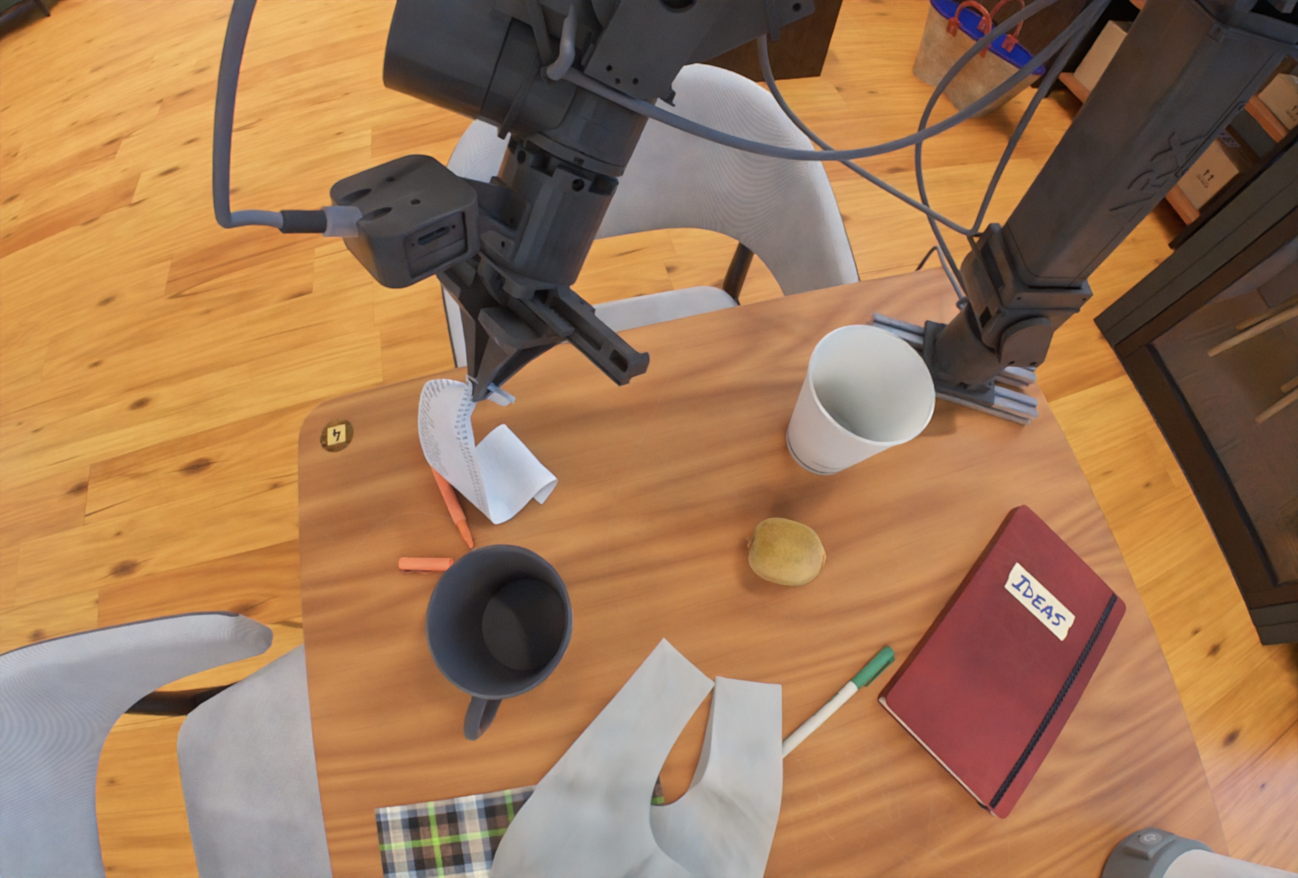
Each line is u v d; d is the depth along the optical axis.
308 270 1.430
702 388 0.454
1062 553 0.381
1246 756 0.901
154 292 1.404
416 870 0.301
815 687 0.357
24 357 1.308
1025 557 0.381
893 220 1.539
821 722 0.341
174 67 1.944
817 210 0.593
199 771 0.541
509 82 0.189
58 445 1.190
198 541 1.104
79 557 1.069
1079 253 0.268
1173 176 0.209
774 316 0.486
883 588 0.386
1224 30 0.136
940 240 0.376
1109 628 0.356
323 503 0.406
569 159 0.216
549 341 0.267
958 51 1.661
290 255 1.454
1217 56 0.151
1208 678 0.986
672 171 0.667
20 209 1.596
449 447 0.345
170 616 0.418
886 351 0.363
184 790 0.531
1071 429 1.259
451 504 0.399
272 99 1.788
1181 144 0.192
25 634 0.979
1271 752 0.897
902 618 0.377
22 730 0.360
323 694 0.347
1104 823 0.308
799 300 0.494
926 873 0.303
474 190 0.194
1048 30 1.736
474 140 0.549
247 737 0.563
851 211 1.548
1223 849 0.288
